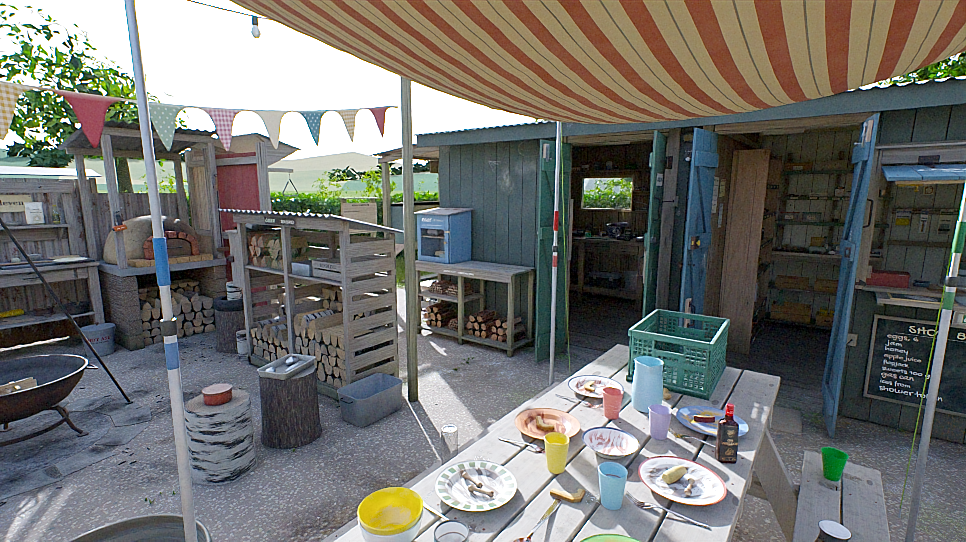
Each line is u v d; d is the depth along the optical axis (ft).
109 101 6.234
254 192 15.867
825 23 2.757
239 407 8.279
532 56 3.356
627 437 4.887
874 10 2.665
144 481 8.307
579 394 6.109
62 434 9.908
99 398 11.601
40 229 15.240
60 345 15.541
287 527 7.155
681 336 7.335
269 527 7.158
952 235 15.227
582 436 4.853
